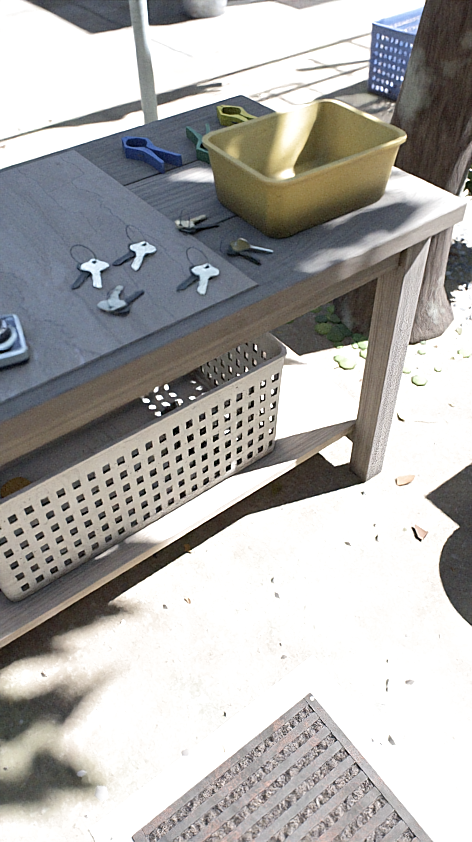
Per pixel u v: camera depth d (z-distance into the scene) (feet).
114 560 3.206
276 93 8.386
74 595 3.083
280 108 8.044
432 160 4.048
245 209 2.584
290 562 3.623
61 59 9.507
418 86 3.832
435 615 3.384
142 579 3.574
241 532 3.768
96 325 2.190
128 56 9.522
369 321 4.911
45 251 2.518
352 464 4.008
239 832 2.725
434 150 4.002
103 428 3.807
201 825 2.751
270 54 9.420
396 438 4.239
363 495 3.929
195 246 2.515
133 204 2.756
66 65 9.324
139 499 3.140
